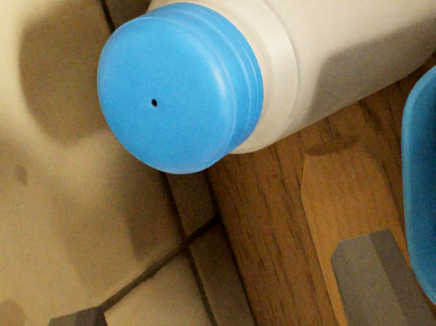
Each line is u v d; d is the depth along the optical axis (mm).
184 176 411
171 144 278
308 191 351
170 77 272
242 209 415
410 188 261
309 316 416
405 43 329
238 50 274
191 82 269
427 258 270
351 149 347
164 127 277
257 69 278
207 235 417
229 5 286
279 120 294
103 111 287
